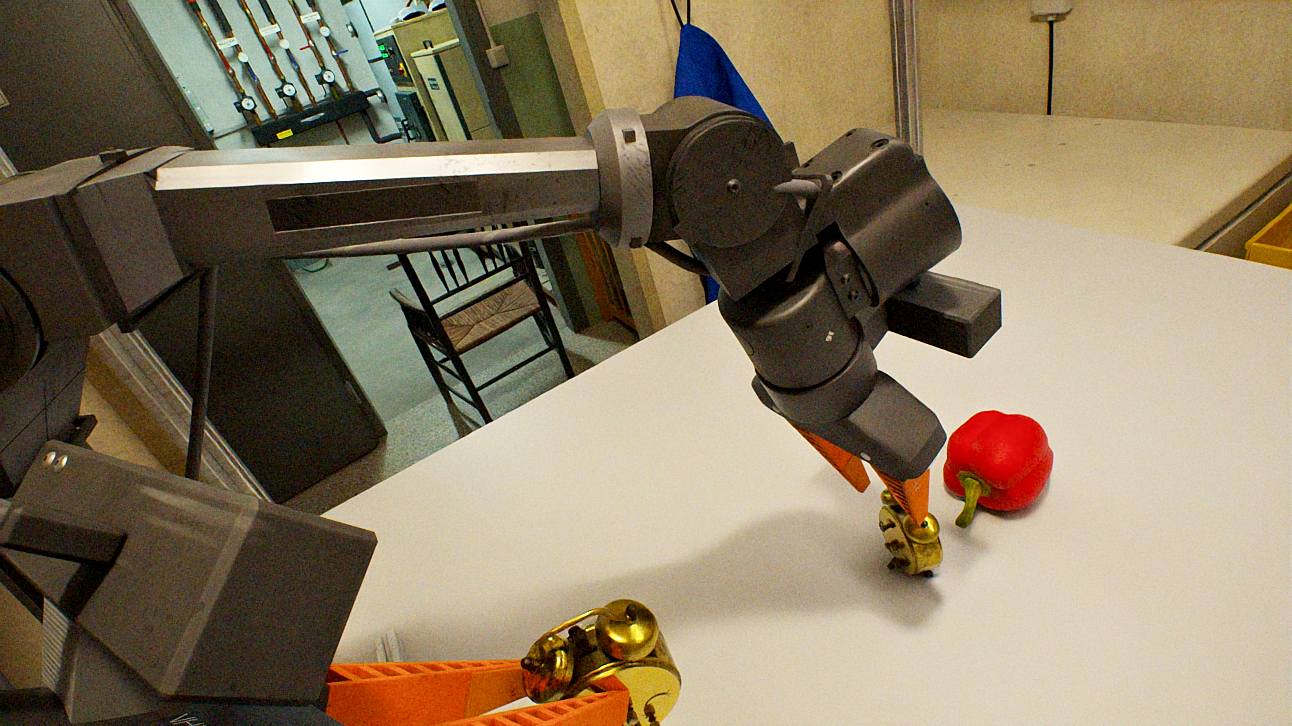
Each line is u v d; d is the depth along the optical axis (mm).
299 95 4691
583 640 240
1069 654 417
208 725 142
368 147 240
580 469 709
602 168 238
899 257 280
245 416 2232
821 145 1553
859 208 275
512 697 251
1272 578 419
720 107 248
